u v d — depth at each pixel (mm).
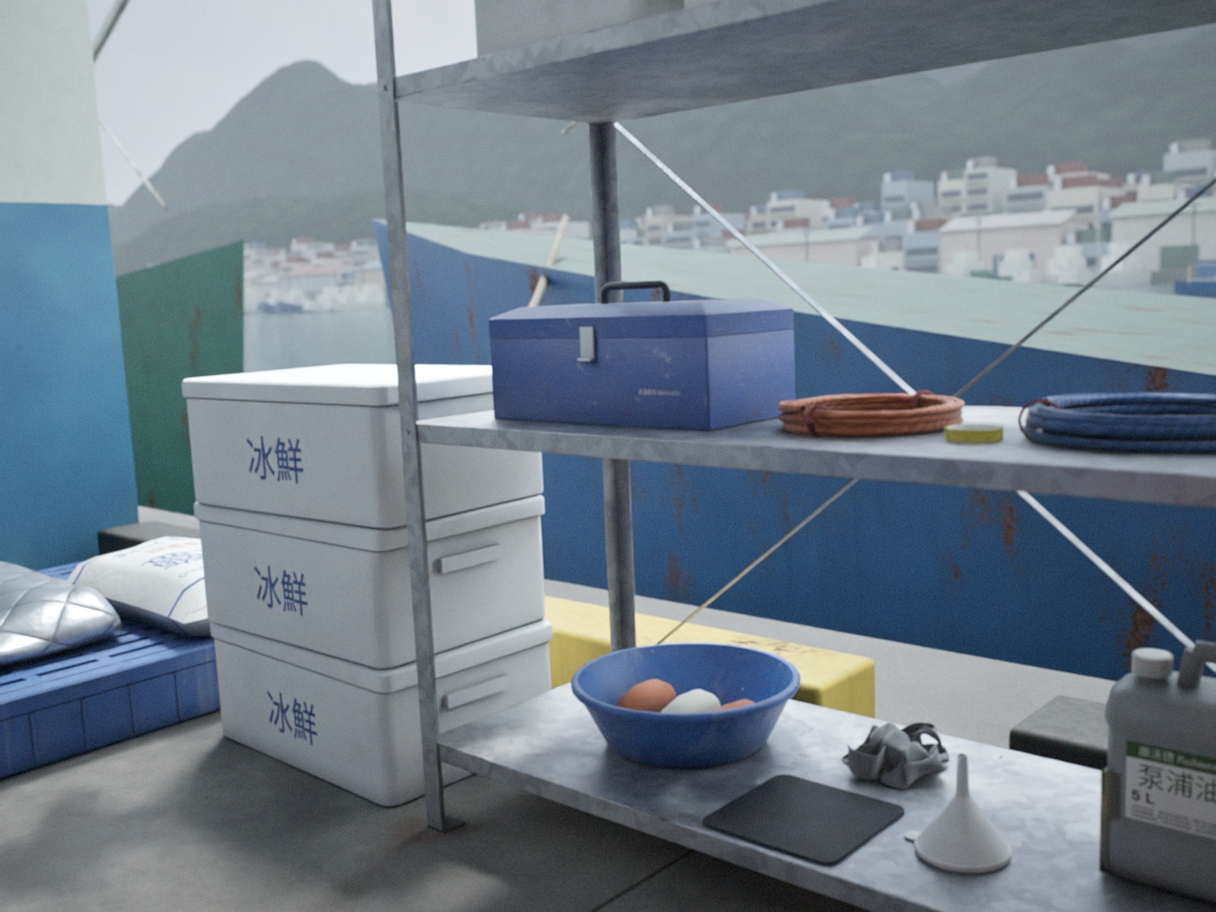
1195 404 1434
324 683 2118
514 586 2219
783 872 1492
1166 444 1234
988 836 1452
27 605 2533
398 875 1803
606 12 1634
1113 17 1425
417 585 1894
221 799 2108
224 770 2239
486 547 2147
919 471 1294
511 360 1821
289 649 2186
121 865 1873
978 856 1436
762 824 1576
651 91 1820
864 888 1415
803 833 1546
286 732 2233
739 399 1636
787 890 1710
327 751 2142
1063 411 1321
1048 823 1554
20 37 3644
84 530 3890
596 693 1937
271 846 1917
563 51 1548
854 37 1478
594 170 2158
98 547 3817
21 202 3677
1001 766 1740
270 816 2030
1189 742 1322
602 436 1595
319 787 2142
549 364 1769
